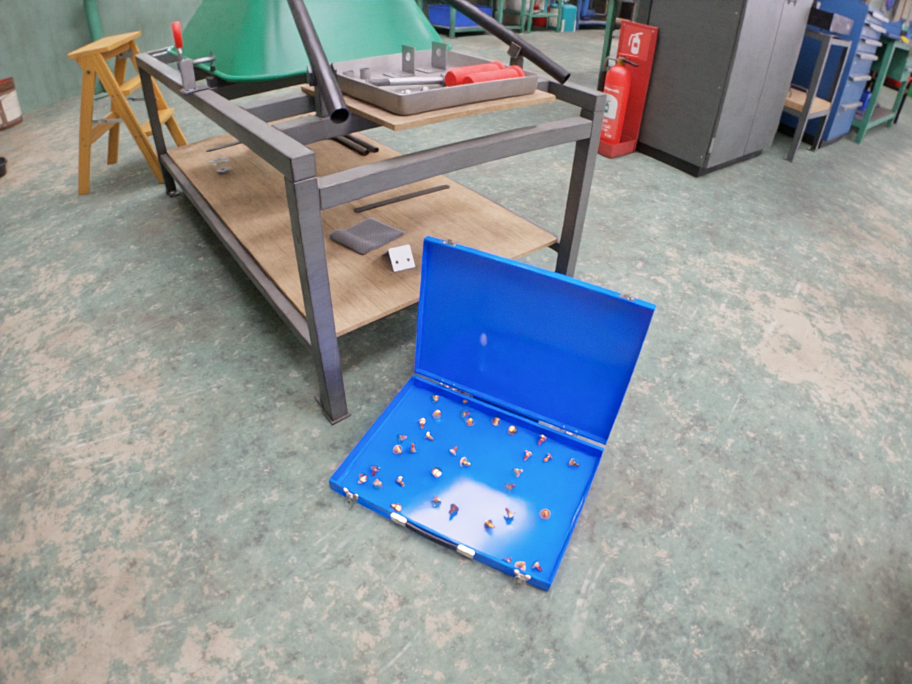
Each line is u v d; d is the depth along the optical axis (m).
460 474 0.996
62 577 0.766
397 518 0.886
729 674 0.687
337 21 1.065
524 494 0.963
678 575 0.830
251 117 0.862
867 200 2.263
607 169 2.200
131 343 1.253
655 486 0.976
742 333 1.351
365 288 1.132
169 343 1.258
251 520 0.899
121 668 0.665
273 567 0.832
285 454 1.017
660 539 0.886
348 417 1.098
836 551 0.839
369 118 0.831
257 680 0.683
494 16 5.692
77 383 1.134
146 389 1.133
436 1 5.231
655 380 1.204
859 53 2.453
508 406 1.079
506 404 1.092
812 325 1.393
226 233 1.339
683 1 1.850
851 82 2.610
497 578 0.835
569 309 0.925
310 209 0.772
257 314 1.355
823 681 0.654
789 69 2.211
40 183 2.126
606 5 6.076
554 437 1.060
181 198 1.909
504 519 0.922
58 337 1.262
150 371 1.178
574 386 0.999
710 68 1.906
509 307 0.982
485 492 0.966
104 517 0.871
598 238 1.712
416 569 0.844
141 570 0.800
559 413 1.047
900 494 0.926
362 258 1.224
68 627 0.699
